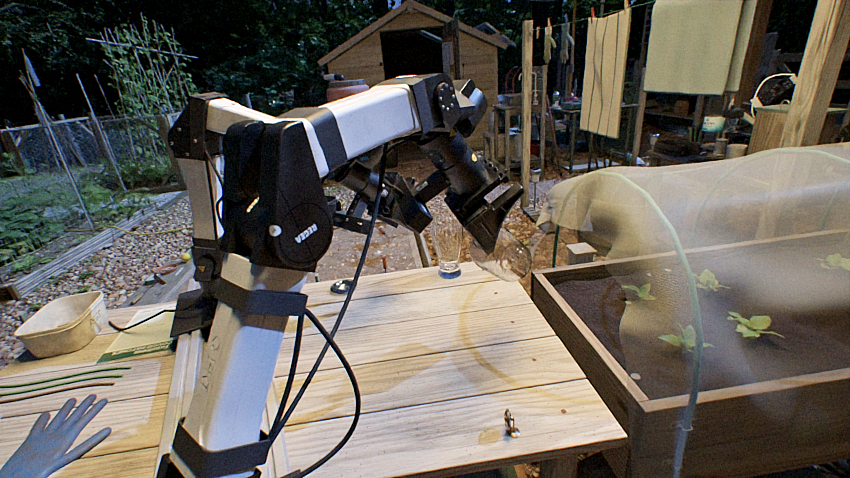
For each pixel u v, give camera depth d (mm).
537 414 613
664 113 5662
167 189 5409
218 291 360
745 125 1919
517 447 564
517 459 557
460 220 581
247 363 349
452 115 498
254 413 363
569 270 1085
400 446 583
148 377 774
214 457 330
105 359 836
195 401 350
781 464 736
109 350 865
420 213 532
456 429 601
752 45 3113
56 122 5769
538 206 3691
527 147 3343
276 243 326
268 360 366
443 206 3895
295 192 331
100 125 6510
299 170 330
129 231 4032
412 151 6526
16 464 598
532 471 1331
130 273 3075
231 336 339
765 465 732
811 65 1083
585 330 838
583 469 1185
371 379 715
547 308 1007
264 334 357
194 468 332
